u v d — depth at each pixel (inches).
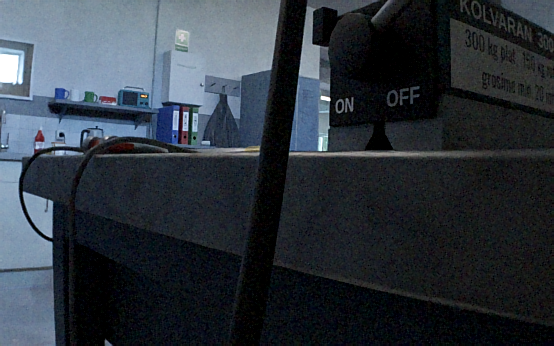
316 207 5.72
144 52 156.65
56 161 14.52
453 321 5.46
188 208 8.00
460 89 9.08
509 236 3.89
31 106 132.10
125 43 151.92
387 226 4.92
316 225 5.71
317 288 7.25
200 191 7.73
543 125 10.96
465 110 9.16
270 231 4.03
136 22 154.27
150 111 148.17
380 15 9.19
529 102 10.54
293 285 7.66
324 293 7.13
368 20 9.43
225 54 178.99
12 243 109.25
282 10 4.57
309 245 5.78
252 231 4.04
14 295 105.26
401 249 4.77
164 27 161.42
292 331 7.63
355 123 10.81
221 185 7.27
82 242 15.75
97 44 145.44
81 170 11.54
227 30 179.38
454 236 4.31
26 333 81.47
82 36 141.98
